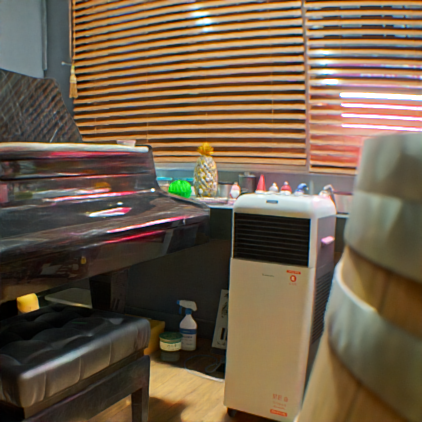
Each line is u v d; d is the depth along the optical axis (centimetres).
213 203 214.1
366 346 28.3
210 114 244.4
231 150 242.4
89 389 139.4
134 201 172.4
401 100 187.6
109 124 282.4
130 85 267.7
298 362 165.0
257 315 171.8
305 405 40.2
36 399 122.4
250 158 236.7
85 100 286.8
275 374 171.4
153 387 218.6
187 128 252.7
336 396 31.9
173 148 261.7
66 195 153.5
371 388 26.9
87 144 173.9
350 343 30.6
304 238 159.4
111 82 273.5
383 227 28.0
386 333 26.2
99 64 276.9
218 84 238.6
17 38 284.3
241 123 235.7
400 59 182.8
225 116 239.4
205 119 247.6
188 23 238.1
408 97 189.2
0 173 136.6
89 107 286.3
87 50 284.2
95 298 206.6
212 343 255.8
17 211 136.5
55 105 168.7
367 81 194.0
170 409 198.1
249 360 177.1
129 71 265.4
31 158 143.7
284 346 167.3
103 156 169.0
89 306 271.0
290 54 213.0
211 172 231.9
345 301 33.1
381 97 193.3
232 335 179.7
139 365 158.0
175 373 232.6
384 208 28.1
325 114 218.7
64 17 288.0
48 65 303.3
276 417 174.0
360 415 28.0
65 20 288.1
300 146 220.4
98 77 277.4
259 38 219.6
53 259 122.5
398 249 25.9
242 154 238.6
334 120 208.1
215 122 244.0
